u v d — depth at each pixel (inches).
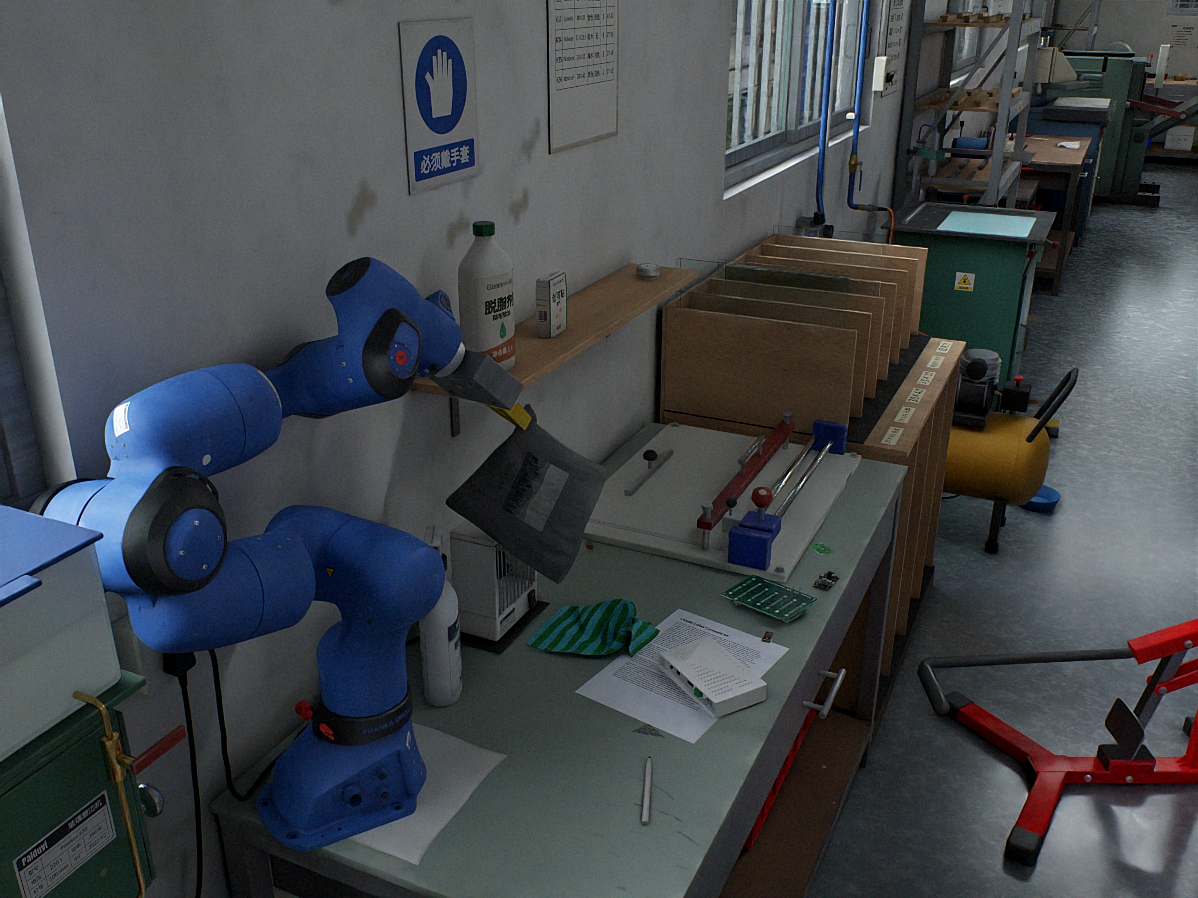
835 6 136.82
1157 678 100.96
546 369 70.58
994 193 192.85
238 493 55.55
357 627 51.74
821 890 92.73
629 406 101.56
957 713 113.36
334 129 57.51
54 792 33.62
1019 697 117.58
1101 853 96.46
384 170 62.00
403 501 69.58
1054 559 145.50
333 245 59.05
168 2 46.38
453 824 55.51
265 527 57.89
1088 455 177.18
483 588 68.75
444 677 63.50
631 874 52.39
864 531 84.85
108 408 47.18
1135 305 258.51
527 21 73.39
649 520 85.25
